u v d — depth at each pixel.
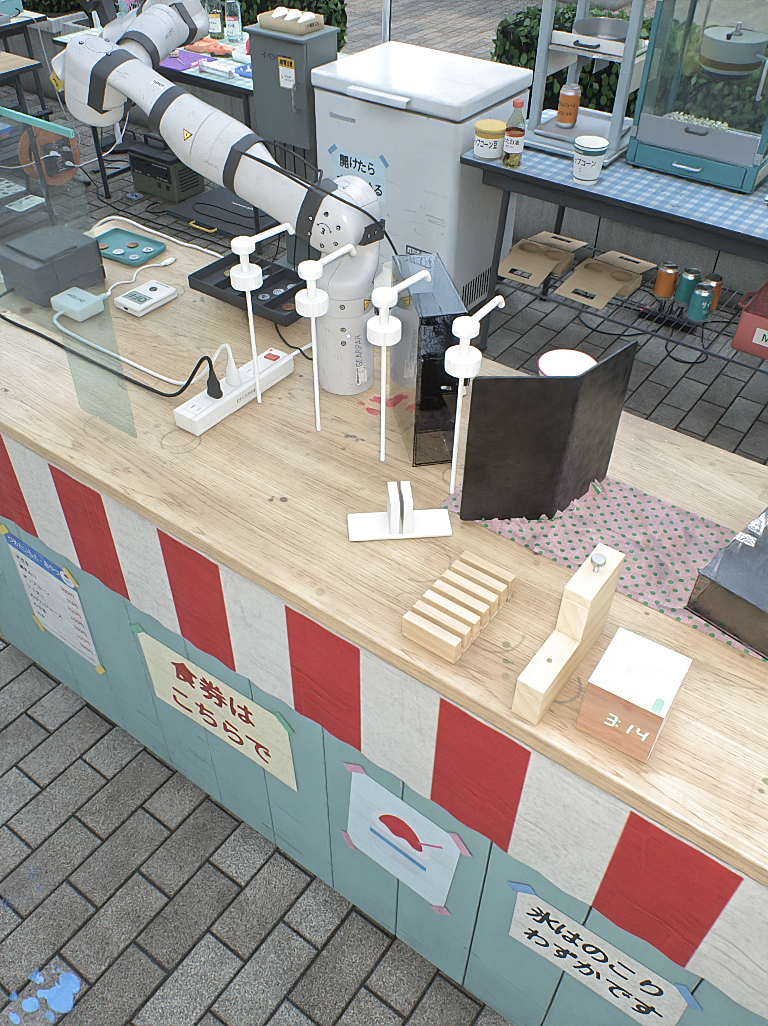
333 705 1.224
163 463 1.273
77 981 1.578
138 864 1.743
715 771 0.905
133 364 1.459
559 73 3.393
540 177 2.613
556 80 3.417
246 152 1.201
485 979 1.463
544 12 2.561
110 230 1.824
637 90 3.249
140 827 1.802
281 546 1.147
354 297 1.289
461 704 0.995
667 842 0.925
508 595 1.074
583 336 3.273
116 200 4.166
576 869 1.069
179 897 1.695
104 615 1.600
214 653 1.384
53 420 1.348
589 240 3.651
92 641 1.723
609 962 1.159
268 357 1.424
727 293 3.418
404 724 1.134
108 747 1.942
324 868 1.642
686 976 1.060
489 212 3.127
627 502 1.216
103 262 1.744
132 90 1.209
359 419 1.358
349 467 1.270
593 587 0.921
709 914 0.951
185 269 1.725
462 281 3.177
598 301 2.857
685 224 2.419
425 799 1.222
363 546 1.148
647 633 1.042
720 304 3.461
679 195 2.523
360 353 1.360
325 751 1.338
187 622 1.377
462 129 2.753
